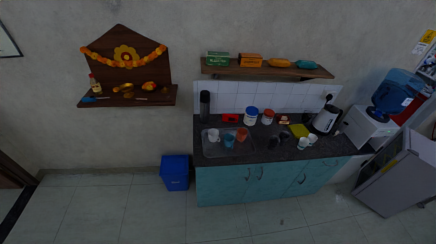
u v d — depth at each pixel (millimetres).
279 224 1571
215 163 1036
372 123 1290
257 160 1080
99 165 1693
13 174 1383
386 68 1277
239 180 1269
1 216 1307
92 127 1330
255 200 1609
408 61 1245
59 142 1392
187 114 1372
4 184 1425
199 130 1231
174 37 954
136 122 1359
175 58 1042
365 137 1357
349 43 1096
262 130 1290
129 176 1797
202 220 1547
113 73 1036
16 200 1428
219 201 1509
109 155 1601
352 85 1369
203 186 1264
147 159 1717
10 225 1269
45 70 948
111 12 810
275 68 1029
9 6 688
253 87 1257
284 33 1012
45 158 1513
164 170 1491
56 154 1494
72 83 1044
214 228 1505
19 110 1104
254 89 1270
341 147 1229
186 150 1692
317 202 1760
